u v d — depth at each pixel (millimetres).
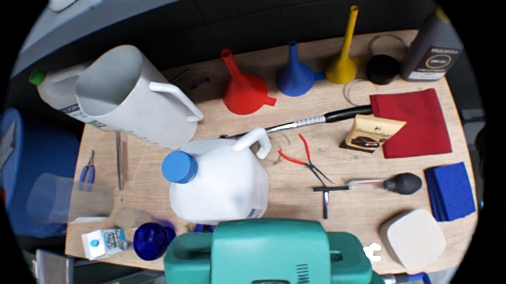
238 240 110
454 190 363
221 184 297
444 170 379
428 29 347
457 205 354
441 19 308
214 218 315
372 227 429
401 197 429
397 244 362
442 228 388
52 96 482
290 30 584
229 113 596
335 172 481
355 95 518
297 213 477
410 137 451
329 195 470
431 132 435
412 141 448
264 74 602
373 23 544
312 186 485
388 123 324
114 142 678
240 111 567
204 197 292
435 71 429
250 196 328
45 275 665
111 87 498
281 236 109
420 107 461
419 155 438
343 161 483
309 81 534
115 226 589
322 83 550
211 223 329
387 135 343
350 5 495
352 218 445
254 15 535
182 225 538
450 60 384
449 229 383
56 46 231
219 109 608
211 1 492
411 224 365
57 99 492
